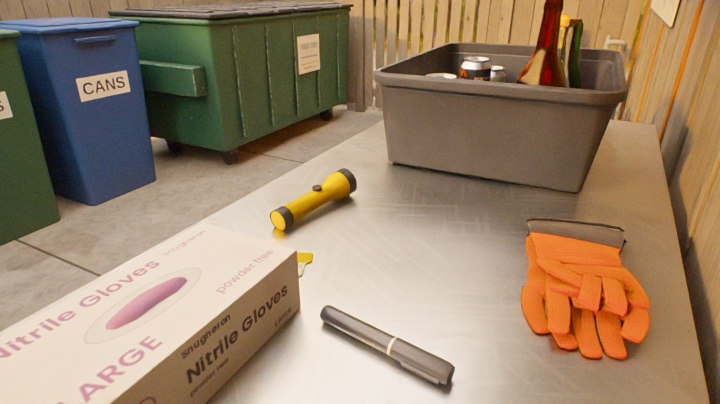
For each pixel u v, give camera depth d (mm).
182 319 349
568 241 554
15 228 2353
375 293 492
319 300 481
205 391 359
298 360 404
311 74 3781
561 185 718
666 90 1279
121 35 2606
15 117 2228
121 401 287
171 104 3156
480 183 762
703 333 513
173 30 2855
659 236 601
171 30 2863
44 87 2409
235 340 381
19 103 2229
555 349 415
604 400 364
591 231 567
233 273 405
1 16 2791
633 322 424
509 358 406
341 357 407
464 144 756
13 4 2833
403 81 720
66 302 368
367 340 413
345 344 422
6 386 291
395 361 403
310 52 3662
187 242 453
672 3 1507
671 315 458
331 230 618
